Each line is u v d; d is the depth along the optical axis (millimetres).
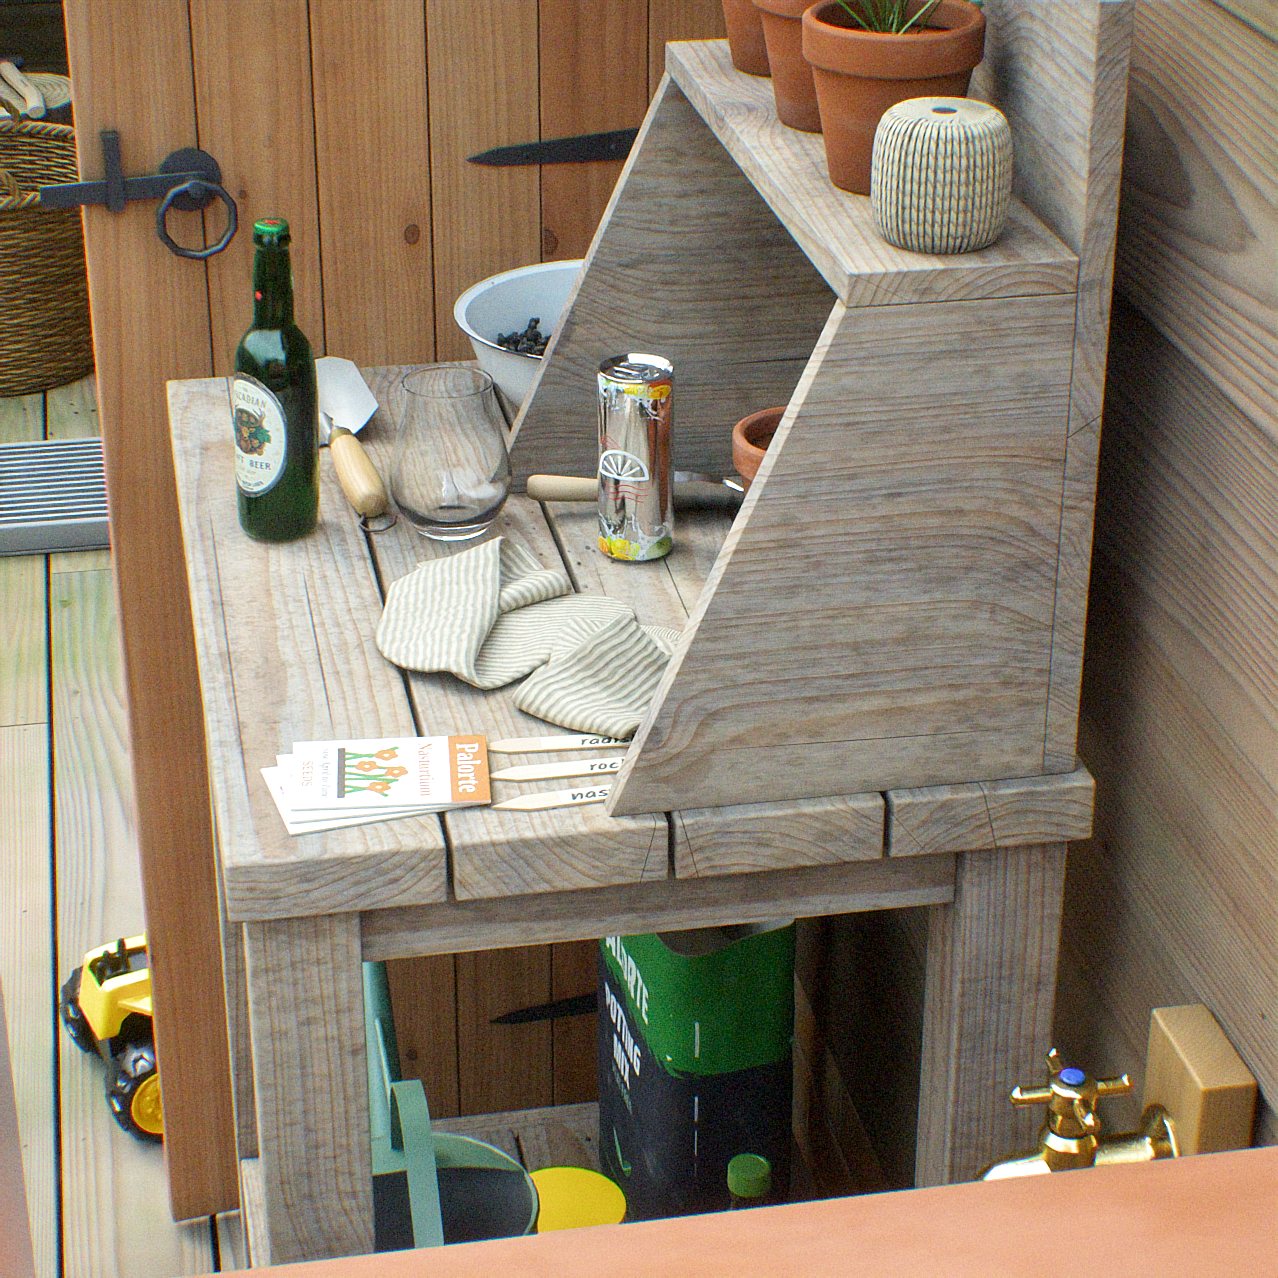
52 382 4636
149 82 2223
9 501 4130
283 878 1602
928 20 1664
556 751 1710
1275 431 1457
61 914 3203
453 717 1749
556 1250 781
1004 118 1543
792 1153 2508
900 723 1649
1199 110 1530
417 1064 2701
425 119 2309
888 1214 790
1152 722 1679
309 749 1700
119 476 2353
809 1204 828
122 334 2302
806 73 1733
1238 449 1520
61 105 5057
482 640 1807
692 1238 780
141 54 2212
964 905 1714
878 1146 2418
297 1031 1663
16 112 4799
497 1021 2708
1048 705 1663
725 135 1788
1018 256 1545
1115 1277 720
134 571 2393
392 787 1659
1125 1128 1781
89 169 2237
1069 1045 1879
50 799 3469
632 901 1683
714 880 1687
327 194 2309
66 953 3130
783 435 1560
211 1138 2660
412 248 2352
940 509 1593
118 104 2222
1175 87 1562
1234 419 1523
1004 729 1664
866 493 1580
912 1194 825
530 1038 2732
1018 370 1564
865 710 1641
